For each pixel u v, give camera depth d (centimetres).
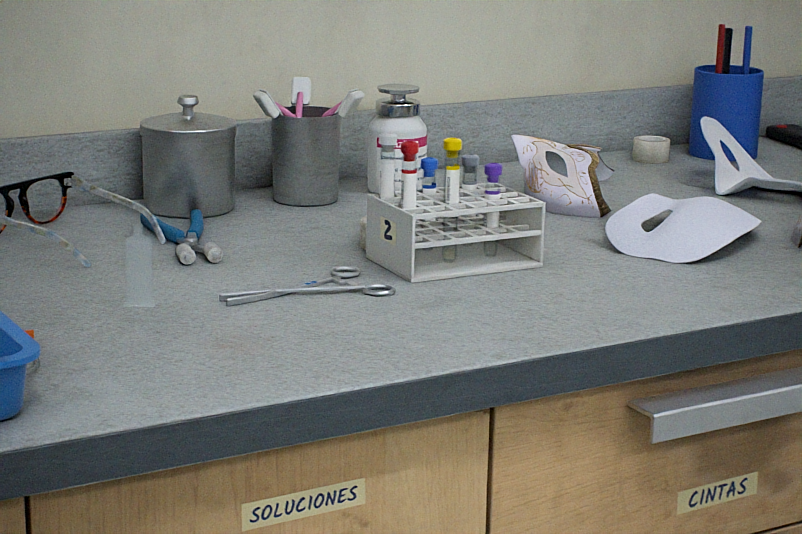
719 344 124.1
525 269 137.7
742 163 172.3
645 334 120.7
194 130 150.3
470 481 118.0
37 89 154.0
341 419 108.1
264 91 154.8
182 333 118.7
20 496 97.8
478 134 178.8
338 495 112.2
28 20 152.0
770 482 134.2
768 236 150.6
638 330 121.6
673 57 192.4
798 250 145.8
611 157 185.1
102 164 157.3
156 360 112.6
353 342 117.4
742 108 182.8
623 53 188.5
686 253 140.6
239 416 104.0
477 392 113.4
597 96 185.8
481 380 113.3
